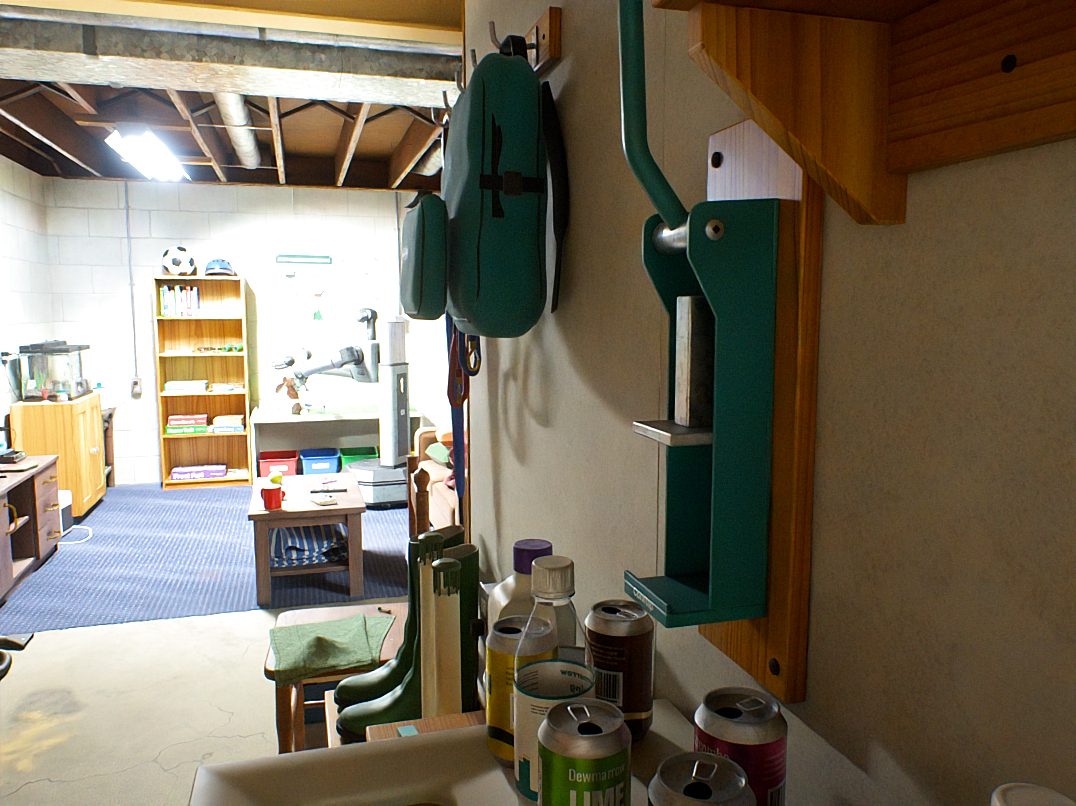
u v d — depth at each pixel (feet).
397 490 17.446
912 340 1.711
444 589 4.303
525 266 3.688
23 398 16.135
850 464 1.918
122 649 10.393
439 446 15.012
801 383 2.010
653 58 2.883
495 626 2.461
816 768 2.088
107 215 19.269
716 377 2.057
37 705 8.936
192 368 20.097
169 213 19.634
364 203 20.871
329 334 20.979
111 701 9.025
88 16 6.834
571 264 3.818
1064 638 1.390
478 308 3.703
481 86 3.681
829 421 1.989
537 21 3.996
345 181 21.056
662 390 2.903
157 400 20.011
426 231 3.680
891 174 1.692
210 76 8.014
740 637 2.310
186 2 6.501
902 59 1.625
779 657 2.122
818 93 1.625
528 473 4.672
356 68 7.966
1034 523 1.439
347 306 21.022
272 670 6.433
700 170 2.578
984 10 1.429
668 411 2.333
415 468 7.659
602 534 3.539
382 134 18.009
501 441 5.281
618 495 3.343
